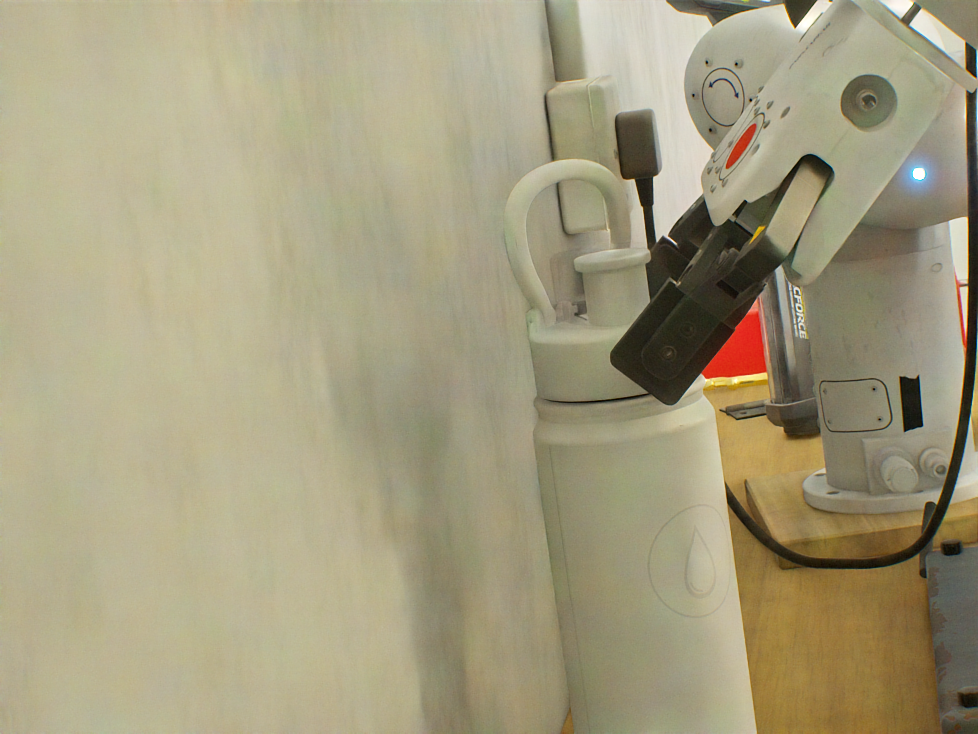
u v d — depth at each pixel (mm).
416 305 1018
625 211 1014
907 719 1194
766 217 917
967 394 1373
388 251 976
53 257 595
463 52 1204
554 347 971
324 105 896
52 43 613
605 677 984
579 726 1003
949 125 1376
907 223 1403
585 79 1525
